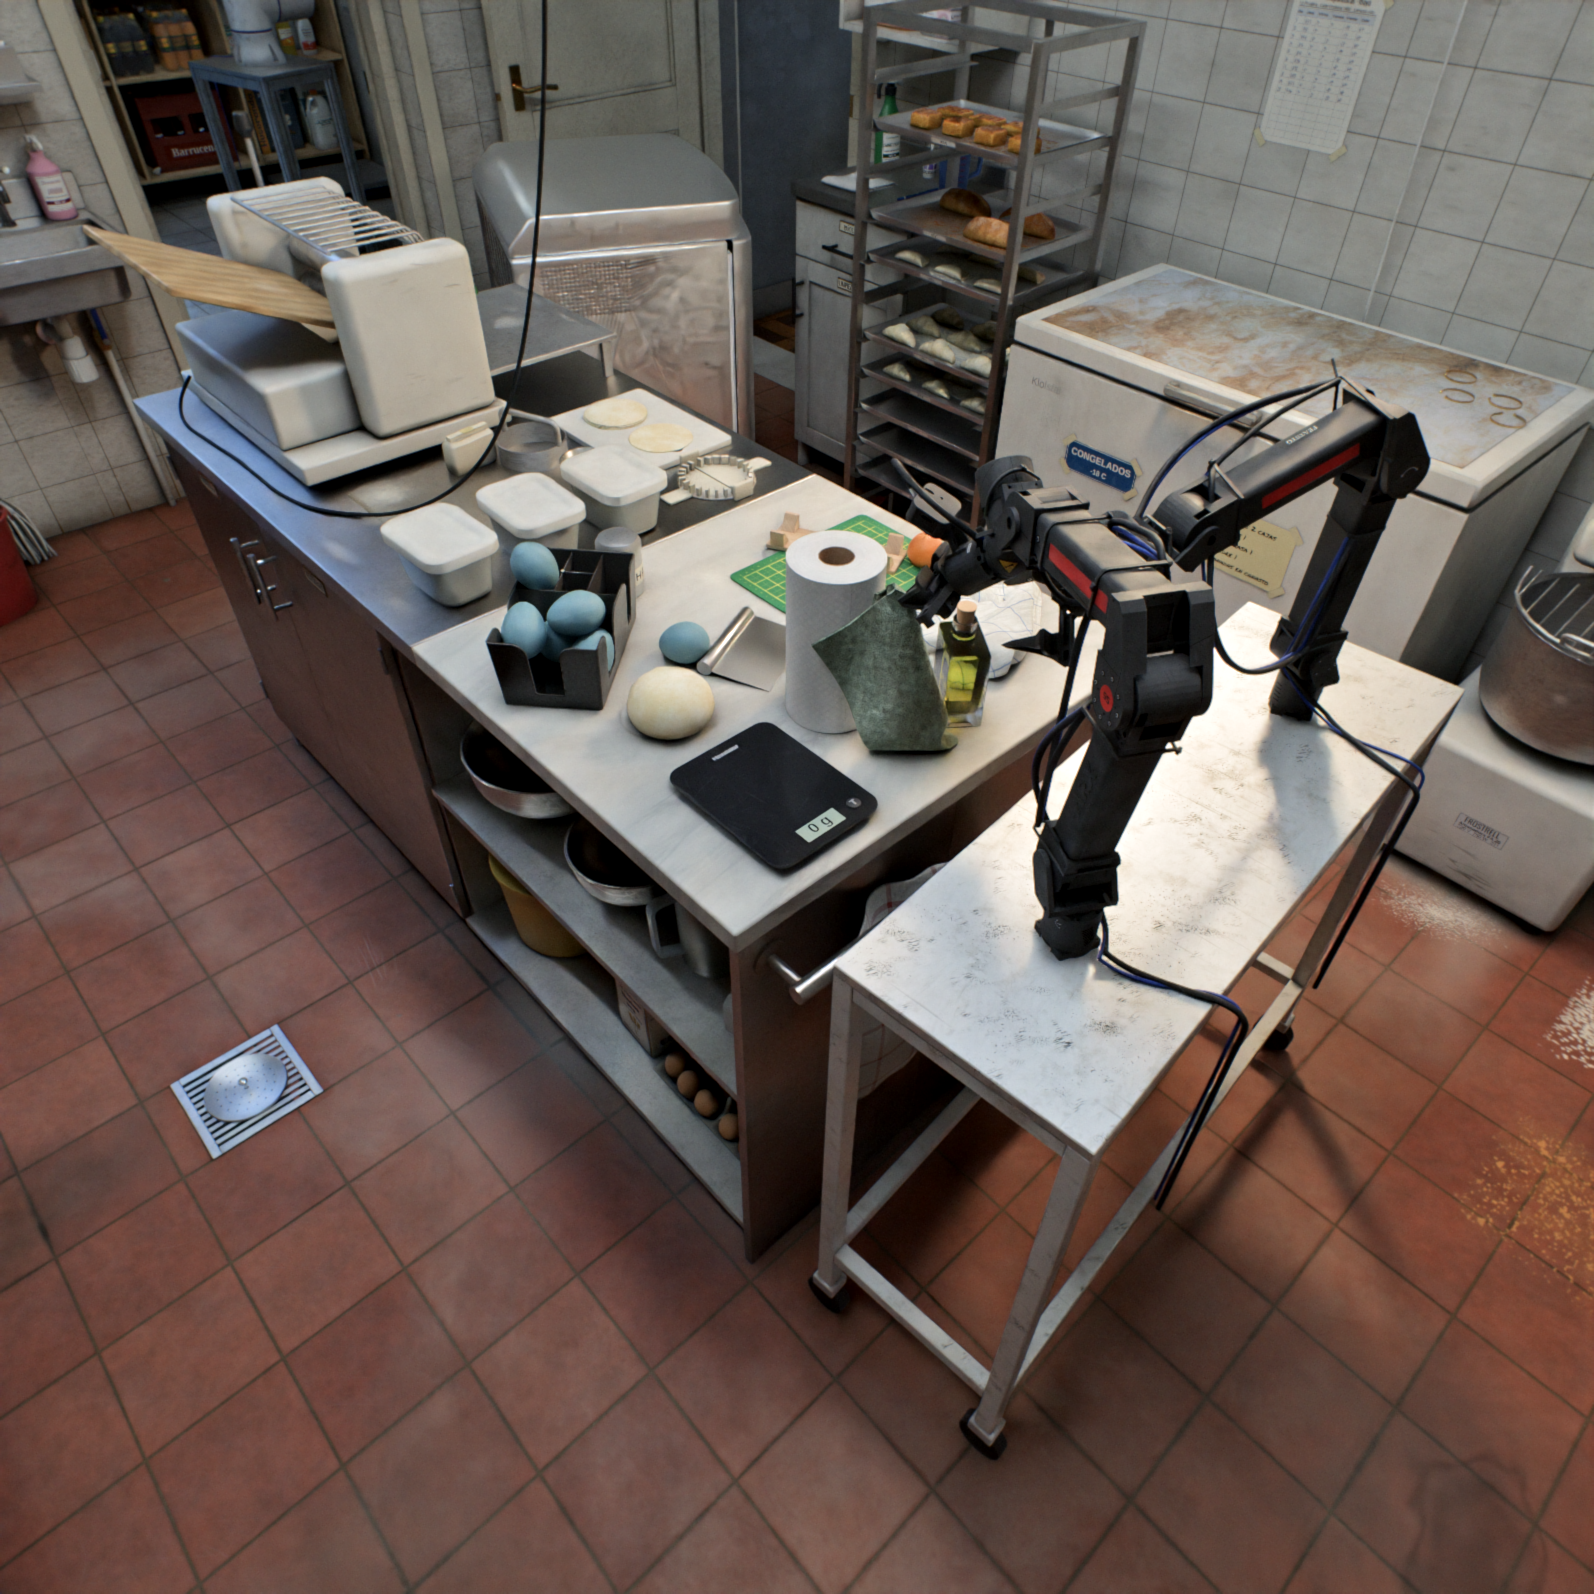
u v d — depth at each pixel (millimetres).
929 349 2957
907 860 1455
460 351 1947
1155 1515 1584
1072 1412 1678
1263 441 2312
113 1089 2049
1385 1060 2144
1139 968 1199
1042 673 1568
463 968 2263
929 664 1359
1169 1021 1149
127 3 5668
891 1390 1695
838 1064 1309
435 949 2298
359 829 2548
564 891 1796
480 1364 1712
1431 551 2166
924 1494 1596
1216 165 2797
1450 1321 1790
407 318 1855
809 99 4518
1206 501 1220
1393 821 1728
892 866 1433
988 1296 1800
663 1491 1593
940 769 1414
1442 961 2325
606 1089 2063
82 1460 1614
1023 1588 1519
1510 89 2309
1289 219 2729
